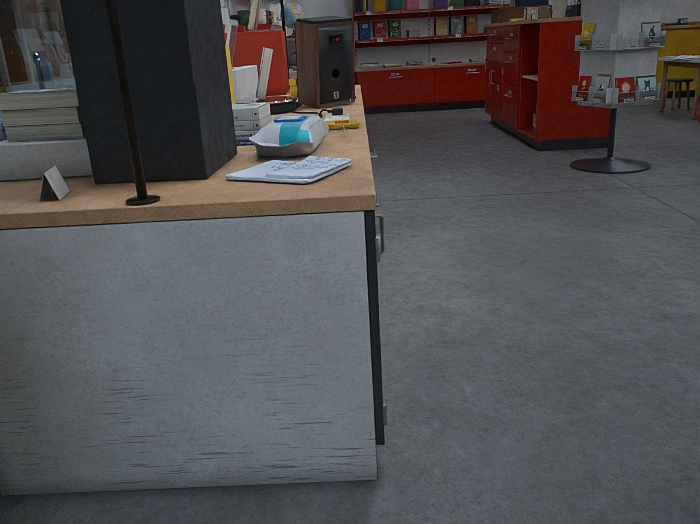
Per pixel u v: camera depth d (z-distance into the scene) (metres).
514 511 1.196
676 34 7.156
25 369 1.221
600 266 2.383
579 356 1.743
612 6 3.616
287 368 1.218
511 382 1.634
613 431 1.414
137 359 1.213
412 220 3.115
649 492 1.225
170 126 1.273
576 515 1.177
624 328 1.888
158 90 1.250
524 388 1.603
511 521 1.172
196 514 1.235
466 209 3.254
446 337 1.896
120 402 1.244
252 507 1.245
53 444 1.277
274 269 1.152
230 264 1.149
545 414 1.490
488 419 1.484
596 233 2.763
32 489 1.313
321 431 1.265
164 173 1.306
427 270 2.443
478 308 2.082
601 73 3.782
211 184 1.258
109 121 1.274
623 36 3.633
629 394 1.551
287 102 2.450
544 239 2.724
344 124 1.914
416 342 1.876
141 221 1.123
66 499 1.297
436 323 1.991
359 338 1.197
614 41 3.623
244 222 1.123
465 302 2.134
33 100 1.384
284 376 1.224
